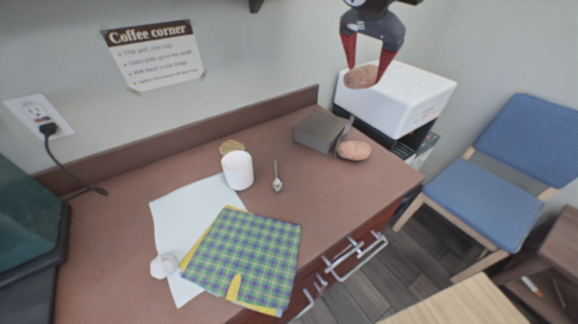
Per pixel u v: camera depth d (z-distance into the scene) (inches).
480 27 43.24
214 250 18.74
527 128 40.35
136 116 23.44
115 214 21.68
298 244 19.22
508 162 44.46
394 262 52.01
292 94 33.26
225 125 29.82
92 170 23.53
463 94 50.42
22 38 15.67
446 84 31.01
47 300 15.60
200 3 20.55
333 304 45.76
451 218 43.15
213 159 27.53
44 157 20.90
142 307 15.89
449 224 59.28
